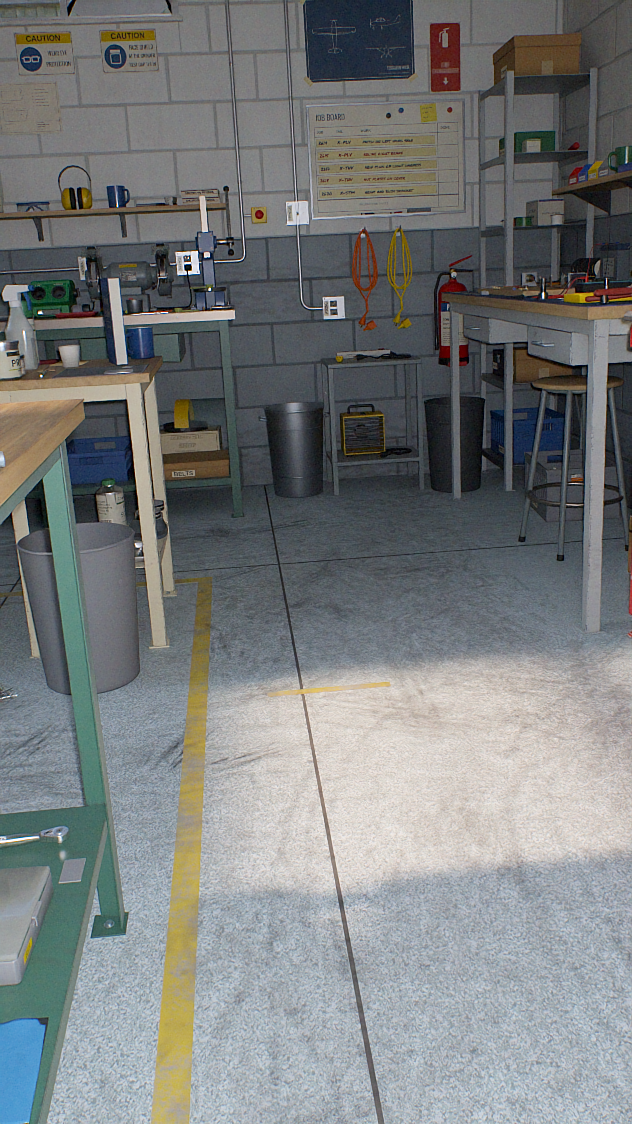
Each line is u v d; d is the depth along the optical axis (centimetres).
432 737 224.6
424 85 452.2
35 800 206.1
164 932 162.6
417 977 149.4
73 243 455.8
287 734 229.6
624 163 353.9
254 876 176.4
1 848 149.6
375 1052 135.6
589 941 155.4
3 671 275.5
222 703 247.9
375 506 441.8
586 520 274.1
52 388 264.6
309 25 440.3
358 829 189.5
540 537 379.9
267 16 437.7
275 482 469.6
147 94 441.6
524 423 454.7
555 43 411.4
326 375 481.6
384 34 444.4
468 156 462.8
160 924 164.7
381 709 240.0
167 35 435.9
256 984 149.7
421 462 466.4
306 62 444.3
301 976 150.9
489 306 348.4
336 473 463.8
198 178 453.5
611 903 164.2
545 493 400.8
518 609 303.4
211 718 239.9
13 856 147.3
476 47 450.0
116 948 159.3
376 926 161.4
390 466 500.5
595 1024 138.6
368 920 163.0
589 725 226.5
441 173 462.6
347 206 462.4
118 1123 126.3
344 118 451.6
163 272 427.6
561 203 447.1
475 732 225.9
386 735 226.7
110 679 257.5
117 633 255.4
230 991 148.5
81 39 432.9
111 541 271.2
